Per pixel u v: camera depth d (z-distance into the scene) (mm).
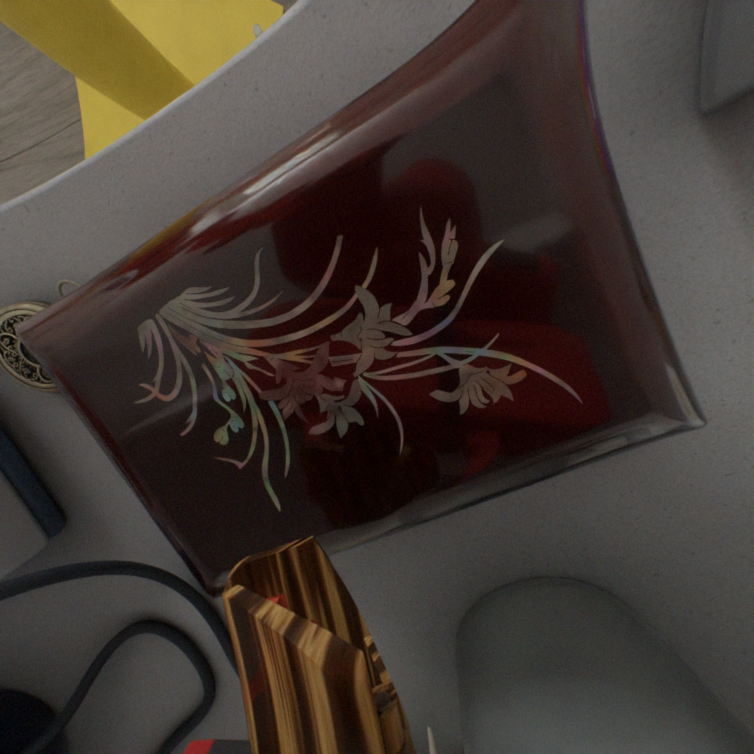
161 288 117
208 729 284
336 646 79
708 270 163
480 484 122
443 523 213
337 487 128
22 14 640
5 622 275
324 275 109
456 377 113
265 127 169
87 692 265
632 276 102
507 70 91
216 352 120
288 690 80
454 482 122
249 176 111
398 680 250
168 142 176
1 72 1039
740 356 171
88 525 247
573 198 97
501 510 206
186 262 114
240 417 126
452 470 121
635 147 155
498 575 218
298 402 122
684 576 203
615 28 148
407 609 233
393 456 123
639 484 192
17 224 197
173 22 941
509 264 102
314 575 102
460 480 122
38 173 1091
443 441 119
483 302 106
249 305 115
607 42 149
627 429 111
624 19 147
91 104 1012
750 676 212
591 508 199
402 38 154
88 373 129
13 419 231
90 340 125
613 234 100
